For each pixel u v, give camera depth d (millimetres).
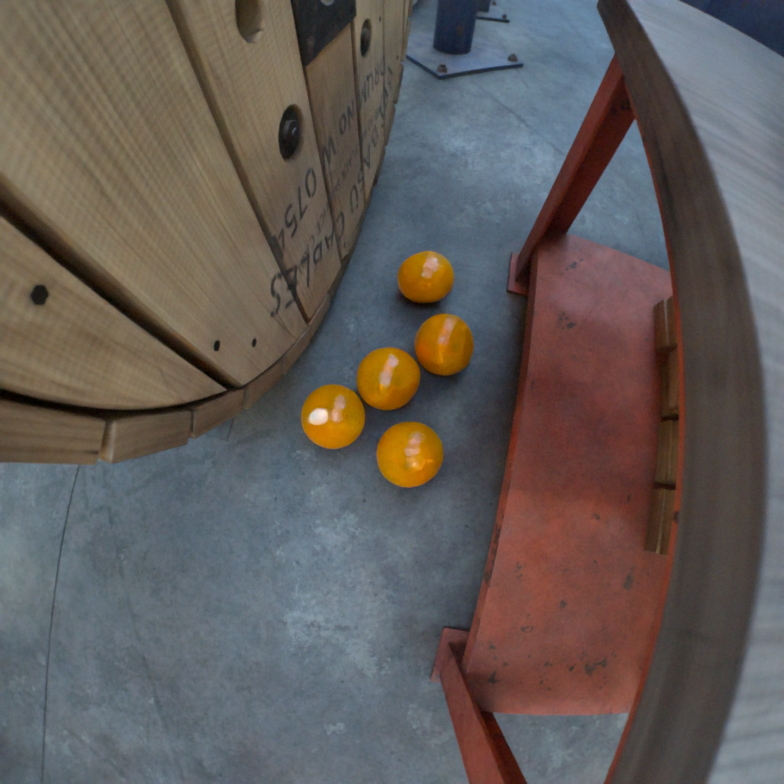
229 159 183
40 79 60
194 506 446
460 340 442
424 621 423
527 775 362
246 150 196
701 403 85
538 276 436
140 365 166
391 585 434
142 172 124
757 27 659
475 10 604
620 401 399
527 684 317
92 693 358
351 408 417
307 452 471
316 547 442
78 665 368
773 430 59
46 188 81
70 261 114
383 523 453
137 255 141
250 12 142
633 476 377
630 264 452
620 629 333
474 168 611
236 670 393
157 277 160
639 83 127
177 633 400
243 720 373
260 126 199
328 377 497
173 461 460
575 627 334
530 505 366
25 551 405
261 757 359
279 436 475
